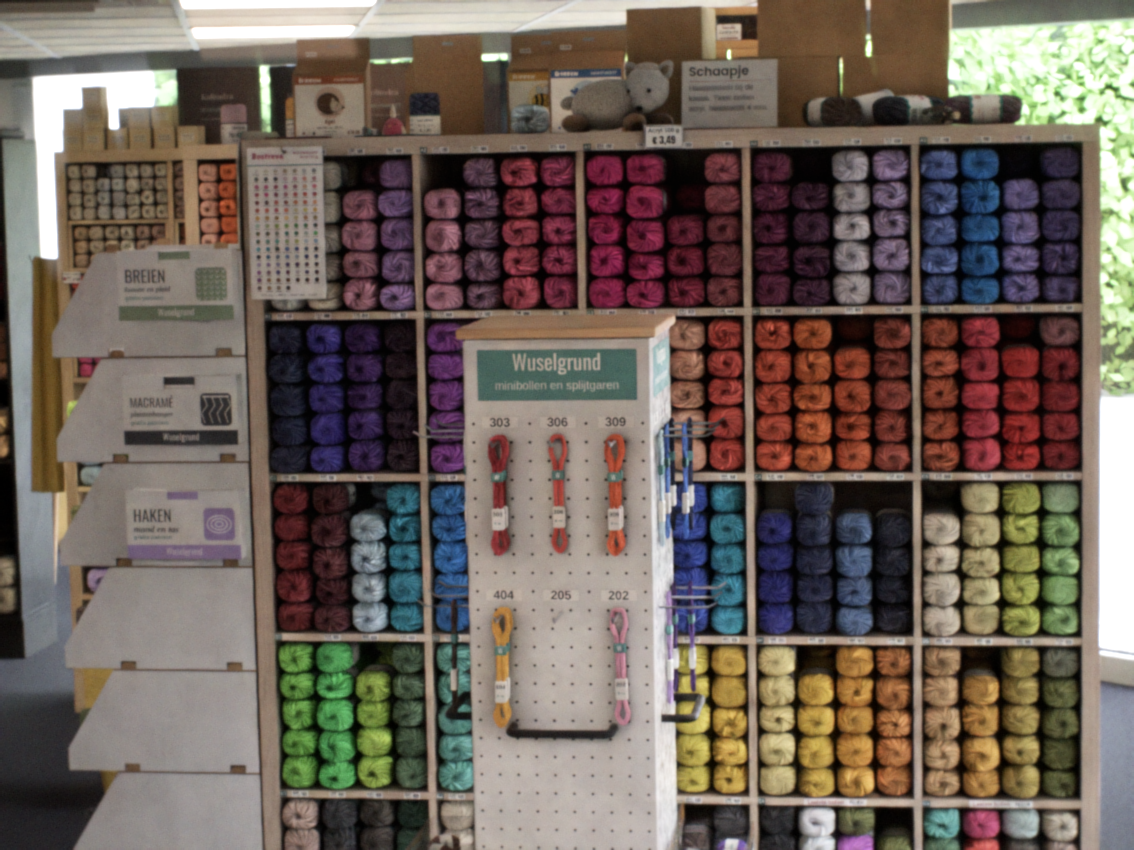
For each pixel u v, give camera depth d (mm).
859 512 5403
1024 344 5379
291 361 5477
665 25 5524
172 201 8001
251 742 5586
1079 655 5399
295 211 5431
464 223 5492
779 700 5418
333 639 5537
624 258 5395
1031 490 5303
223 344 5498
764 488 5750
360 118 6782
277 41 10346
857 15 5454
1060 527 5298
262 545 5534
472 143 5377
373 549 5497
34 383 8301
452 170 5777
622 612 3483
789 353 5383
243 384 5502
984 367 5281
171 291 5452
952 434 5320
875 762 5662
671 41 5524
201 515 5498
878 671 5603
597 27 9661
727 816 5464
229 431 5470
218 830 5618
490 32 9961
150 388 5483
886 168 5270
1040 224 5334
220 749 5597
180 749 5610
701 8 5499
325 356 5480
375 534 5493
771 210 5324
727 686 5433
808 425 5346
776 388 5350
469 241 5413
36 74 11492
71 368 8102
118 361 5535
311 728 5616
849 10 5455
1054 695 5337
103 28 9035
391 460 5491
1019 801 5369
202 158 6710
